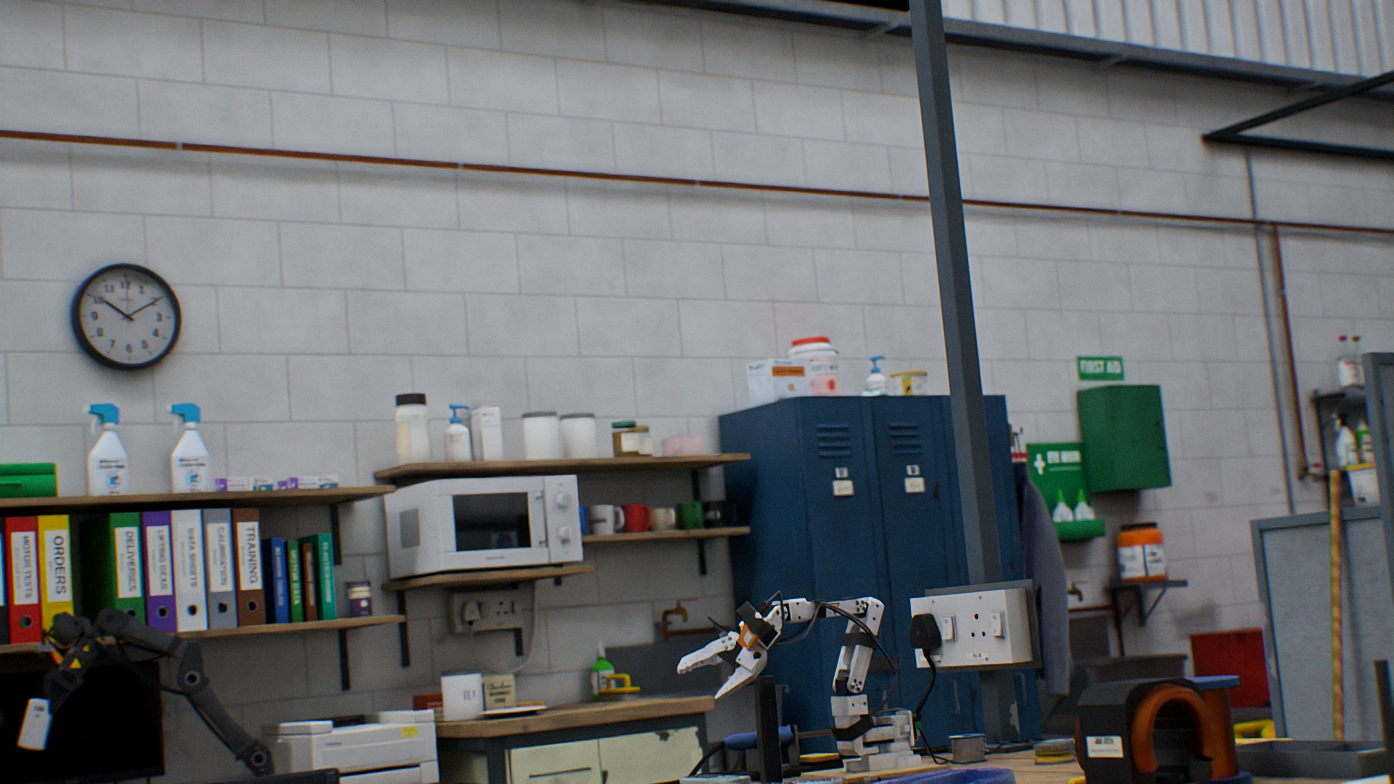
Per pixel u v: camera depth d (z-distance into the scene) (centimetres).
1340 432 811.5
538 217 614.3
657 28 652.1
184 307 543.5
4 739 485.9
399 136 590.3
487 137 607.9
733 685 270.8
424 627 570.9
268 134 565.8
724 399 645.2
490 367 596.4
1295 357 817.5
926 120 322.1
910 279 700.2
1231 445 786.1
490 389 595.3
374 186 582.9
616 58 640.6
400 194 587.5
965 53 733.0
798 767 295.0
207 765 528.1
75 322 522.1
